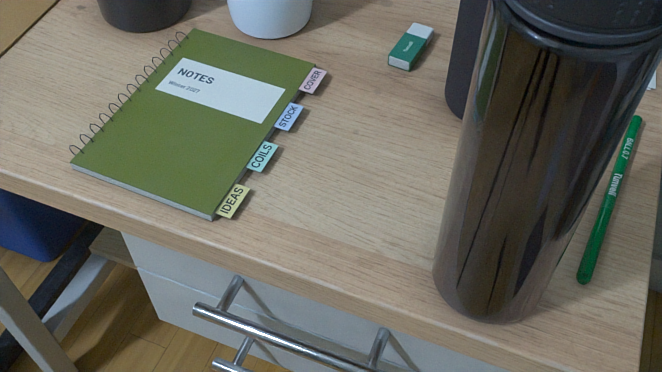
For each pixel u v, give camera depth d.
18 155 0.518
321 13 0.633
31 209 1.199
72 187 0.497
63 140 0.528
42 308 1.209
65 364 1.117
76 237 1.363
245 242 0.465
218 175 0.494
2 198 1.131
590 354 0.412
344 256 0.458
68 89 0.565
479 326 0.424
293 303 0.541
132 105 0.541
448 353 0.503
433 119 0.542
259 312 0.585
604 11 0.237
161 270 0.595
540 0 0.247
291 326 0.577
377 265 0.453
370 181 0.501
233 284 0.536
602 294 0.439
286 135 0.531
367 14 0.632
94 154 0.507
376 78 0.574
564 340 0.418
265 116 0.533
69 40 0.607
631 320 0.427
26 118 0.543
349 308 0.455
